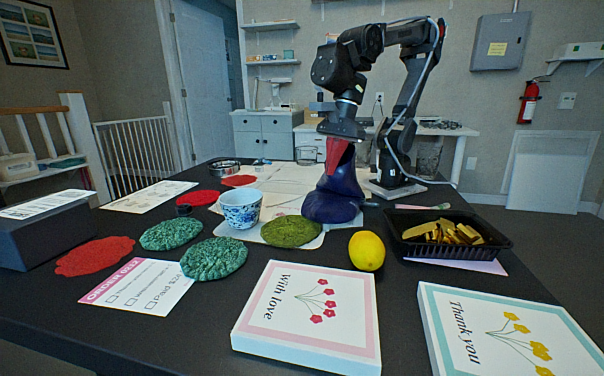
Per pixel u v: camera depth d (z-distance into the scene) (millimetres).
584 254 1503
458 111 2053
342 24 2081
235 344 246
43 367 923
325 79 408
